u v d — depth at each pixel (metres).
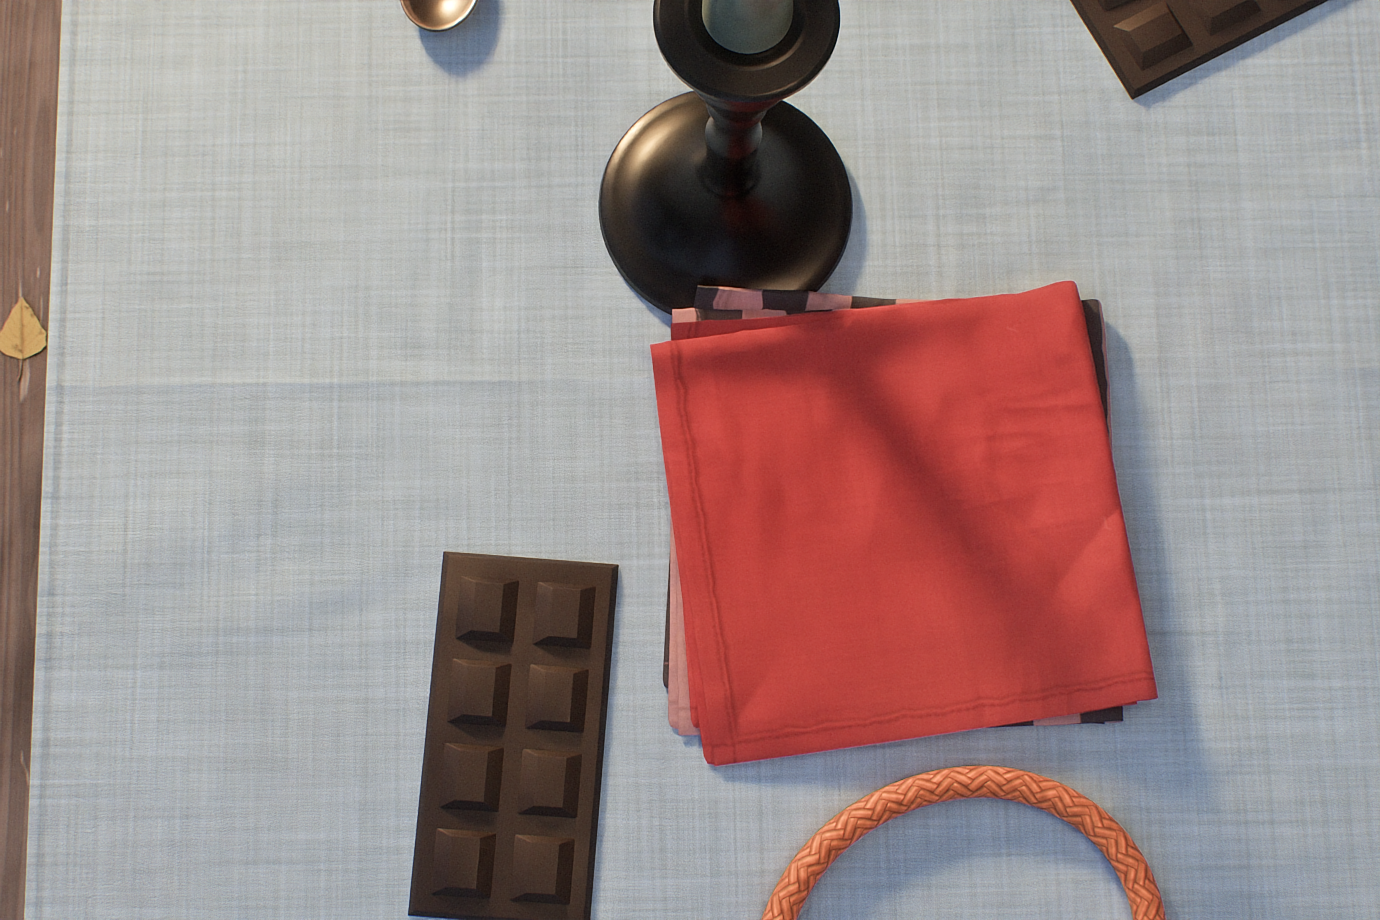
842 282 1.012
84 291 1.007
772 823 0.960
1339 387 1.004
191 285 1.008
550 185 1.020
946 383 0.993
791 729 0.961
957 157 1.025
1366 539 0.989
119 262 1.010
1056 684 0.964
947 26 1.039
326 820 0.958
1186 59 1.032
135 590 0.978
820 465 0.985
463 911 0.946
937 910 0.952
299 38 1.034
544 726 0.962
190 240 1.013
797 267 1.004
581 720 0.963
